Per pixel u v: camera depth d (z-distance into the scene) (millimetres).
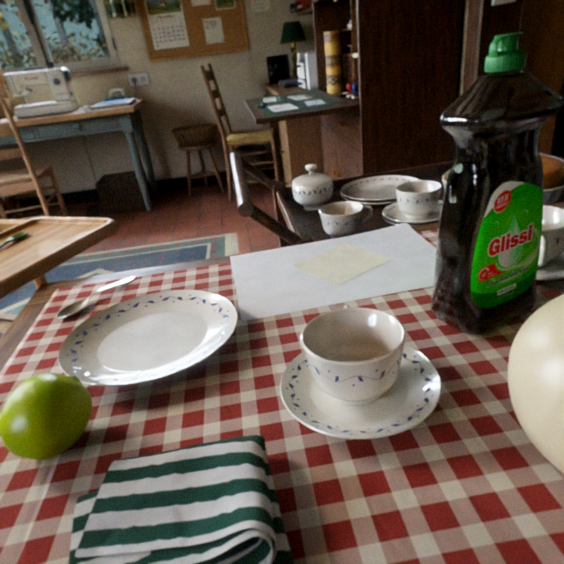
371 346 438
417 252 680
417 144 2035
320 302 583
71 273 2725
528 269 485
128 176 3936
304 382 435
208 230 3141
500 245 450
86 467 389
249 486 316
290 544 309
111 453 399
